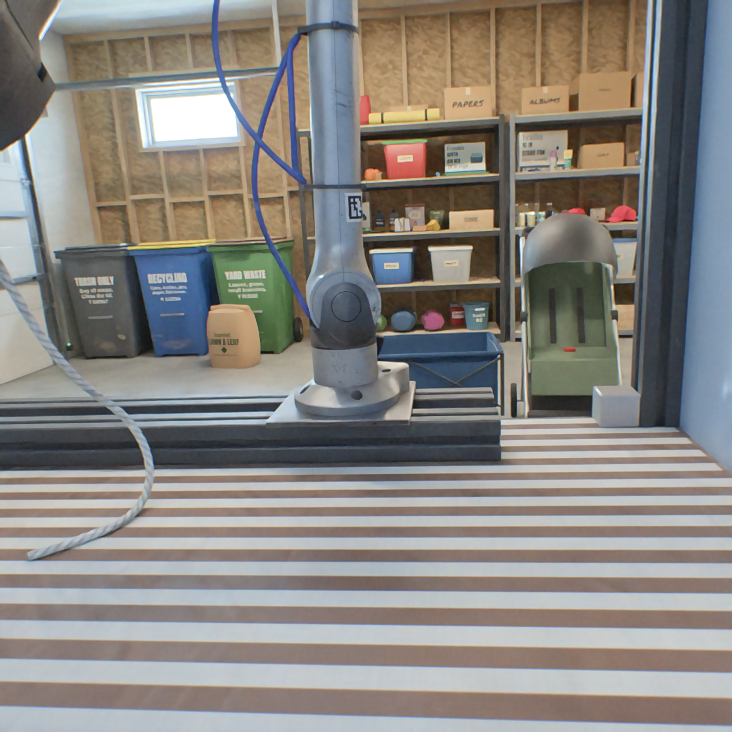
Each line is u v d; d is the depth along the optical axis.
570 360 2.792
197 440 0.576
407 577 0.381
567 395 2.776
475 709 0.276
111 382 4.694
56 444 0.597
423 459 0.561
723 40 0.502
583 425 0.638
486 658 0.307
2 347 4.816
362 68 5.584
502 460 0.557
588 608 0.342
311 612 0.351
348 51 0.522
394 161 5.219
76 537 0.439
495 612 0.343
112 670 0.312
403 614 0.345
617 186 5.710
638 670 0.294
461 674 0.297
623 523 0.434
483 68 5.574
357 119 0.543
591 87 5.001
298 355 5.348
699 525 0.426
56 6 0.457
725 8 0.497
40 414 0.663
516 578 0.374
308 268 5.475
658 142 0.557
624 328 5.351
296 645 0.324
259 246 5.166
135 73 5.775
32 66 0.415
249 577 0.389
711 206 0.532
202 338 5.464
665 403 0.617
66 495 0.527
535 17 5.427
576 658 0.304
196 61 5.785
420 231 5.402
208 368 5.012
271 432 0.567
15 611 0.366
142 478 0.556
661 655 0.304
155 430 0.576
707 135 0.536
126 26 5.607
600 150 5.124
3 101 0.377
